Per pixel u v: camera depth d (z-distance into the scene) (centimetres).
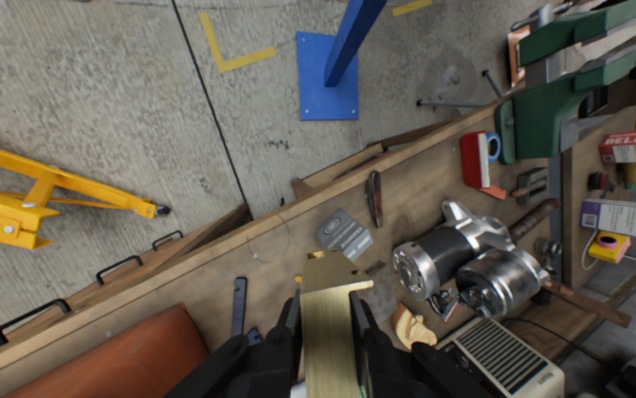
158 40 92.4
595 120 52.7
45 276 91.8
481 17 142.4
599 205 44.7
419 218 37.7
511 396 31.4
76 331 24.7
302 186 67.9
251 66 104.7
